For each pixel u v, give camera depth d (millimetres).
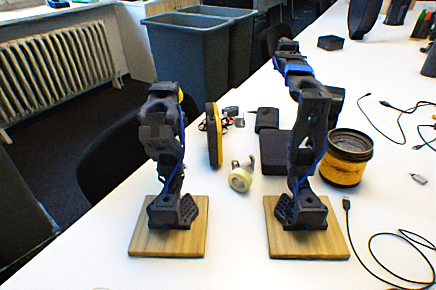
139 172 701
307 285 456
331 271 474
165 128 420
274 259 496
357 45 1508
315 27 1853
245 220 569
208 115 678
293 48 630
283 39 661
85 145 2069
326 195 598
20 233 1074
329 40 1407
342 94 700
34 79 2124
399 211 574
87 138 2145
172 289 458
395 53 1381
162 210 491
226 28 1463
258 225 558
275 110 871
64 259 509
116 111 2486
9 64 2039
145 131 418
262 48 1378
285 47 629
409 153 727
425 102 949
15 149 2055
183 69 1555
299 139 492
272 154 688
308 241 507
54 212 1546
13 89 2106
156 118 430
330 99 442
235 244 524
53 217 1517
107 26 2689
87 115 2444
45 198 1636
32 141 2135
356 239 523
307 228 494
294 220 520
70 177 1781
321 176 661
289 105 963
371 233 533
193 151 766
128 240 538
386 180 649
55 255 516
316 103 447
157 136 421
